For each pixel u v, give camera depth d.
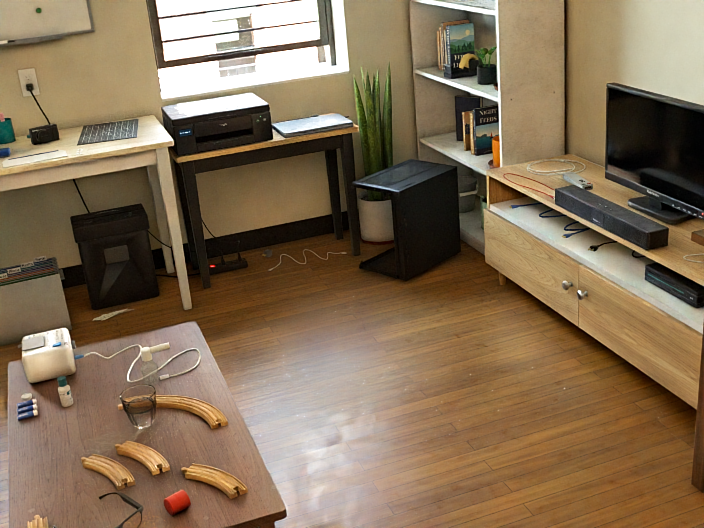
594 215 2.915
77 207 4.034
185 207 4.091
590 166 3.530
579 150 3.692
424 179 3.823
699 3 2.844
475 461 2.617
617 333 2.901
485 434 2.742
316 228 4.481
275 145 3.852
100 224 3.743
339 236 4.418
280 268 4.138
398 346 3.327
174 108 3.879
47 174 3.414
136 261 3.857
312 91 4.242
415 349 3.293
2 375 3.371
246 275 4.094
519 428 2.756
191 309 3.794
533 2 3.486
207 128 3.734
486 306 3.580
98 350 2.559
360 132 4.209
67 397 2.264
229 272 4.145
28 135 3.773
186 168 3.774
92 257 3.783
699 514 2.309
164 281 4.110
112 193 4.069
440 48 4.210
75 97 3.875
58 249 4.066
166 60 4.140
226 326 3.610
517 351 3.213
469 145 4.166
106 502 1.882
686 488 2.413
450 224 4.009
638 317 2.770
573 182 3.324
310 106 4.263
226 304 3.812
